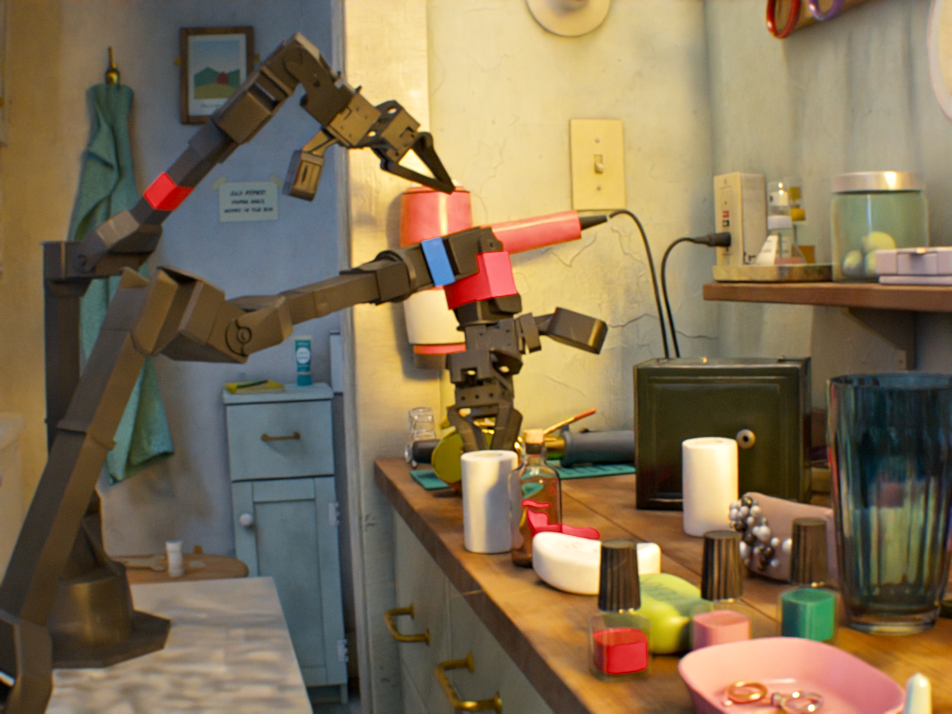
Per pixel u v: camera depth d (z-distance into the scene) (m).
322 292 0.881
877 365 1.114
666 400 1.018
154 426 2.719
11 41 2.733
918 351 1.040
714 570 0.607
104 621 1.179
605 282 1.458
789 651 0.572
